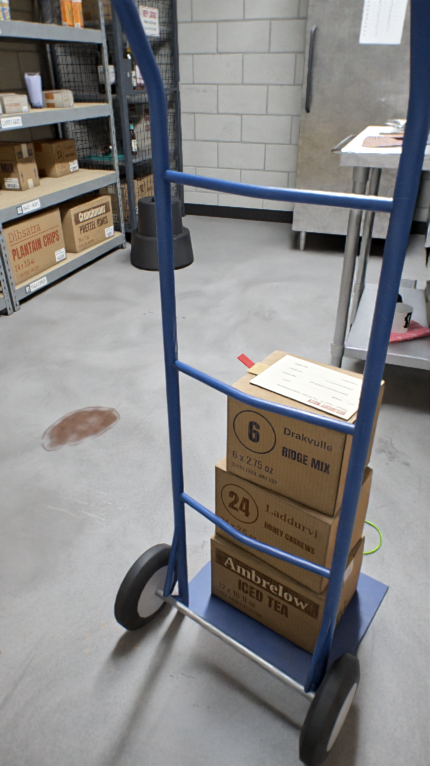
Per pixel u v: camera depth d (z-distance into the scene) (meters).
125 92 3.322
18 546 1.404
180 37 3.907
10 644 1.165
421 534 1.434
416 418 1.908
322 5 2.852
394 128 1.965
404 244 0.574
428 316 1.988
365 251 2.297
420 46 0.463
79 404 1.997
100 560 1.363
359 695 1.067
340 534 0.815
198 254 3.602
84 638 1.176
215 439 1.805
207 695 1.068
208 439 1.805
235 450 1.015
